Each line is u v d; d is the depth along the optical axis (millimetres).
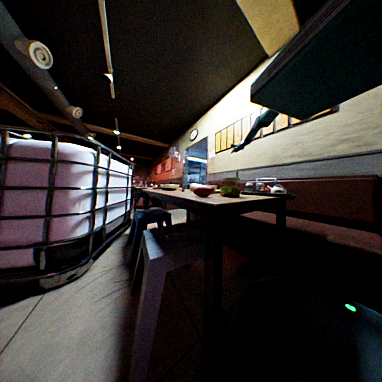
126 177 1305
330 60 219
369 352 253
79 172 672
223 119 1674
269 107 350
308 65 229
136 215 885
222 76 1403
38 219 588
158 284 351
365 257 429
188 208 422
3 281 523
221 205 254
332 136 774
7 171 569
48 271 585
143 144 3764
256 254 798
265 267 744
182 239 489
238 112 1451
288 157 977
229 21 937
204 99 1778
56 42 1099
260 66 1237
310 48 202
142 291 354
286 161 988
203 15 907
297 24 909
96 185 765
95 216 755
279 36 983
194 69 1326
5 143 559
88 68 1338
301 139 911
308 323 305
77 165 664
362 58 215
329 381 214
